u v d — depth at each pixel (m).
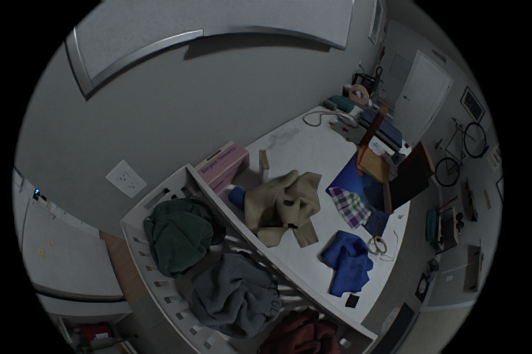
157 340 0.563
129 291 0.789
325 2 0.152
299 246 0.371
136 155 0.260
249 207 0.371
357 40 0.465
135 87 0.159
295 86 0.508
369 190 0.458
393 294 0.739
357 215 0.406
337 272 0.314
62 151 0.080
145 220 0.274
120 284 0.802
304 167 0.510
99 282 0.531
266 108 0.497
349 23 0.288
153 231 0.248
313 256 0.355
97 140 0.153
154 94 0.203
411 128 1.510
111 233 0.290
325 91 0.719
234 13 0.142
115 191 0.254
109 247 0.989
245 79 0.340
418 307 0.499
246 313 0.198
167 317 0.167
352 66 0.712
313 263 0.345
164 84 0.204
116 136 0.190
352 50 0.536
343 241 0.354
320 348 0.157
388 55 0.937
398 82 1.176
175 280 0.310
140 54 0.110
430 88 0.655
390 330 0.493
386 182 0.445
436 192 1.330
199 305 0.190
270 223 0.404
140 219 0.322
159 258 0.221
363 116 0.664
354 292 0.282
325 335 0.185
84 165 0.147
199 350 0.137
